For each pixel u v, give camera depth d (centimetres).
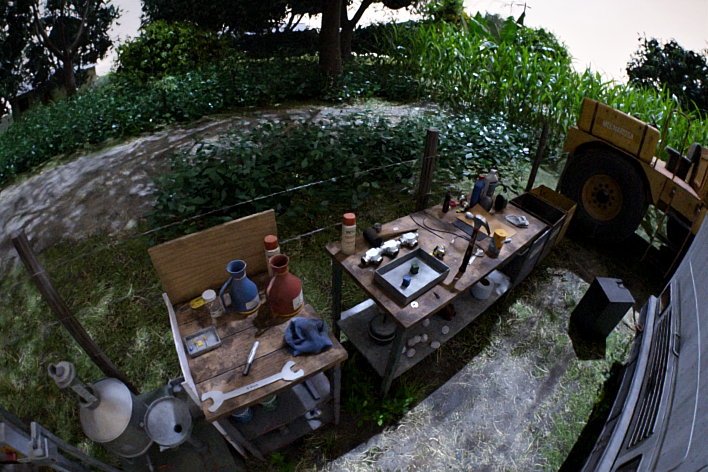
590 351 178.3
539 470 110.3
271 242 114.4
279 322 106.9
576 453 112.2
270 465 122.3
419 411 154.3
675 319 89.0
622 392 98.9
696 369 44.3
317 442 136.9
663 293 128.9
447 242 154.7
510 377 169.8
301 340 95.5
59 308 84.2
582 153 292.1
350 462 127.7
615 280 181.6
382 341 157.9
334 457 129.8
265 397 82.6
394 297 120.5
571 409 140.3
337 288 161.3
